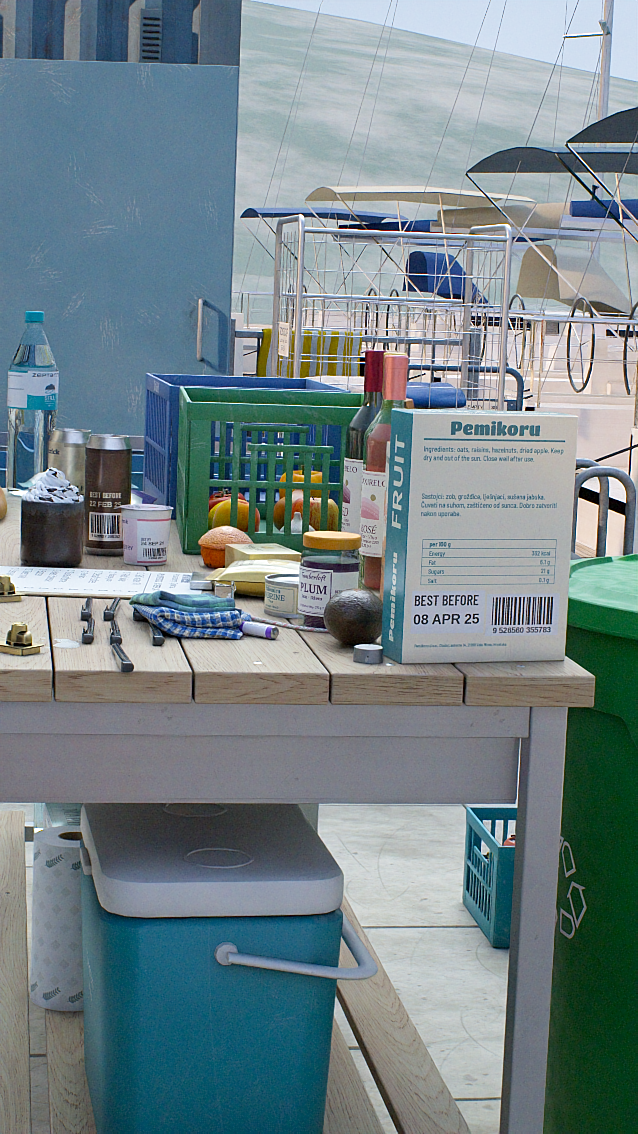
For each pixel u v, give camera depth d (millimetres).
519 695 2139
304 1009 2290
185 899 2243
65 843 2787
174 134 7865
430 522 2157
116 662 2105
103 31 8055
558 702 2146
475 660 2195
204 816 2509
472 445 2159
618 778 2648
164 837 2410
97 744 2151
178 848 2366
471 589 2182
